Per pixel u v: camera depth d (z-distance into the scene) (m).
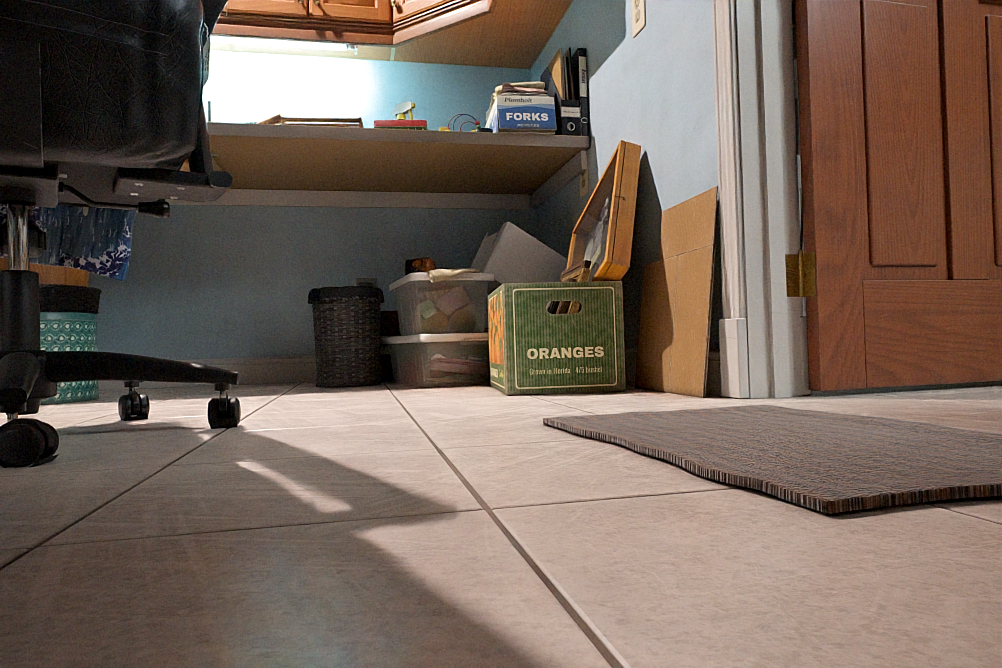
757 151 1.354
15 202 1.019
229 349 2.603
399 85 2.761
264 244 2.638
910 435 0.758
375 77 2.741
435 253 2.780
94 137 0.901
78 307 1.874
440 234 2.786
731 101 1.353
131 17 0.883
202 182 1.073
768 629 0.283
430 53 2.693
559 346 1.621
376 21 2.425
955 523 0.429
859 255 1.357
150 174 1.031
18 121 0.837
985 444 0.685
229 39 2.417
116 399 1.931
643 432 0.851
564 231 2.488
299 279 2.663
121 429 1.134
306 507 0.528
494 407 1.325
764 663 0.253
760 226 1.352
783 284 1.348
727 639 0.274
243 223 2.622
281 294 2.648
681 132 1.590
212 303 2.593
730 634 0.279
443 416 1.184
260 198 2.616
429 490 0.577
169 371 1.068
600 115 2.099
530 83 2.198
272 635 0.291
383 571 0.370
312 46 2.485
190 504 0.551
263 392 2.048
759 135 1.355
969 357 1.428
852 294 1.351
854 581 0.334
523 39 2.594
